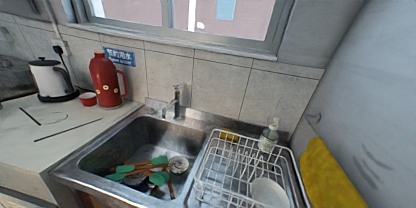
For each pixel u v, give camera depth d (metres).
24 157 0.595
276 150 0.769
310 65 0.655
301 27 0.607
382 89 0.381
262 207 0.484
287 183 0.603
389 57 0.389
